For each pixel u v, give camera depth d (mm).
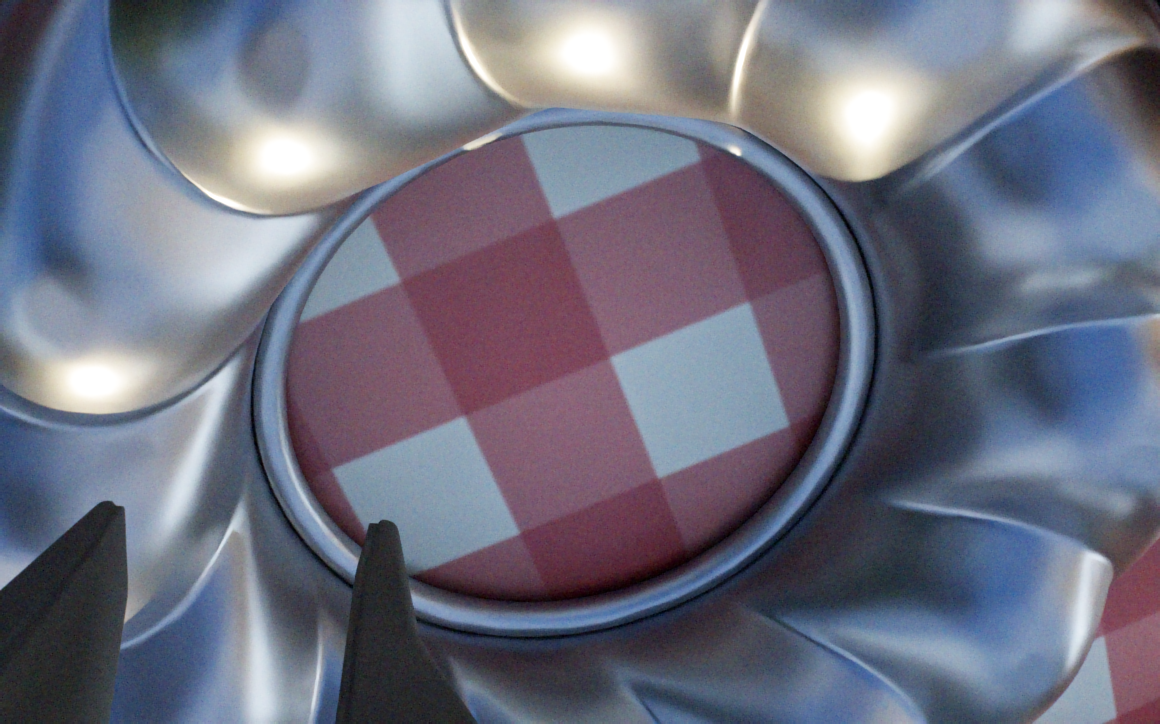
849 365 309
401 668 155
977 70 238
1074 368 279
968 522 304
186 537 269
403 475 311
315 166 231
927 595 305
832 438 317
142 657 279
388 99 229
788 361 313
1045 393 281
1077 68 252
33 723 158
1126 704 386
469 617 324
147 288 235
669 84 240
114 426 257
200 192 238
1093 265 260
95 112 226
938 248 270
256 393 289
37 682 159
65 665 167
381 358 297
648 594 330
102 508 185
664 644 328
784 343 311
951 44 234
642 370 308
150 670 279
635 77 236
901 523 310
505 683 321
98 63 226
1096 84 253
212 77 219
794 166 284
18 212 225
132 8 222
